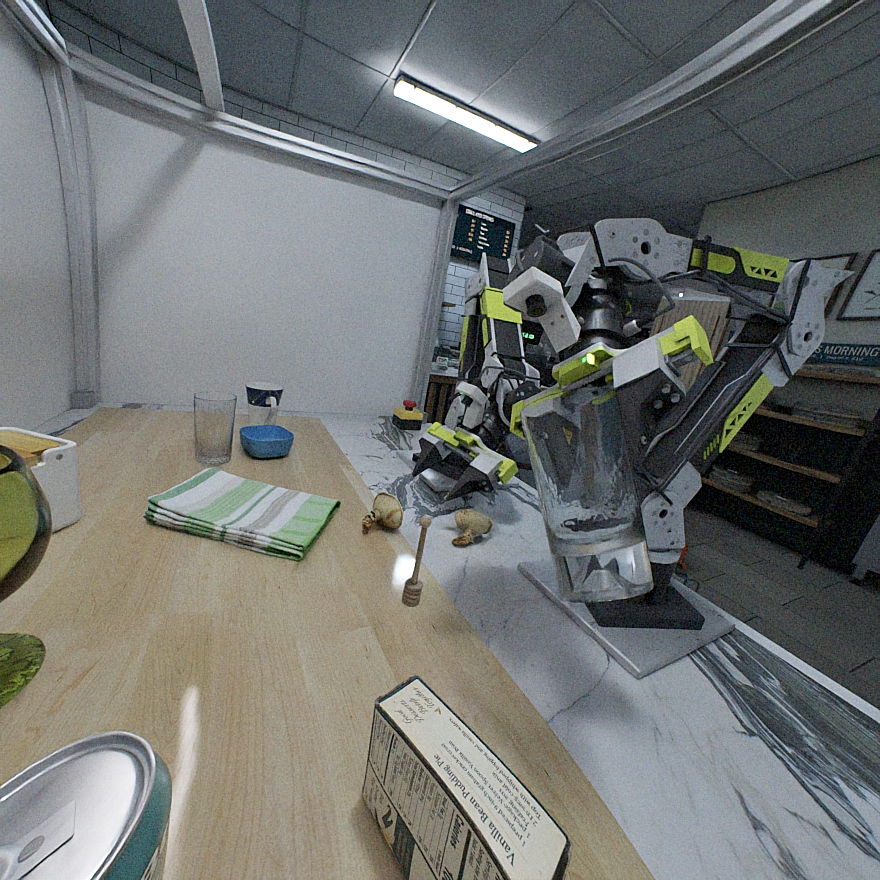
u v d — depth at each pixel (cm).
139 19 241.7
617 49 195.1
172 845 19.8
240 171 90.6
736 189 307.7
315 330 111.1
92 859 12.0
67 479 41.3
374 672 32.3
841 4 39.6
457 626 39.9
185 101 79.3
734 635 43.9
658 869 22.3
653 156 284.5
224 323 100.0
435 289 118.9
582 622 41.9
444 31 201.9
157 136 81.8
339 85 264.5
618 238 32.3
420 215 113.8
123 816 12.8
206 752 23.6
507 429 64.1
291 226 99.9
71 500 42.2
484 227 410.1
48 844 12.2
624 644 38.6
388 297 117.4
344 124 321.4
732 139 248.7
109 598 34.1
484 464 57.8
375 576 46.2
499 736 28.0
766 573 231.3
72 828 12.5
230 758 23.5
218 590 38.4
